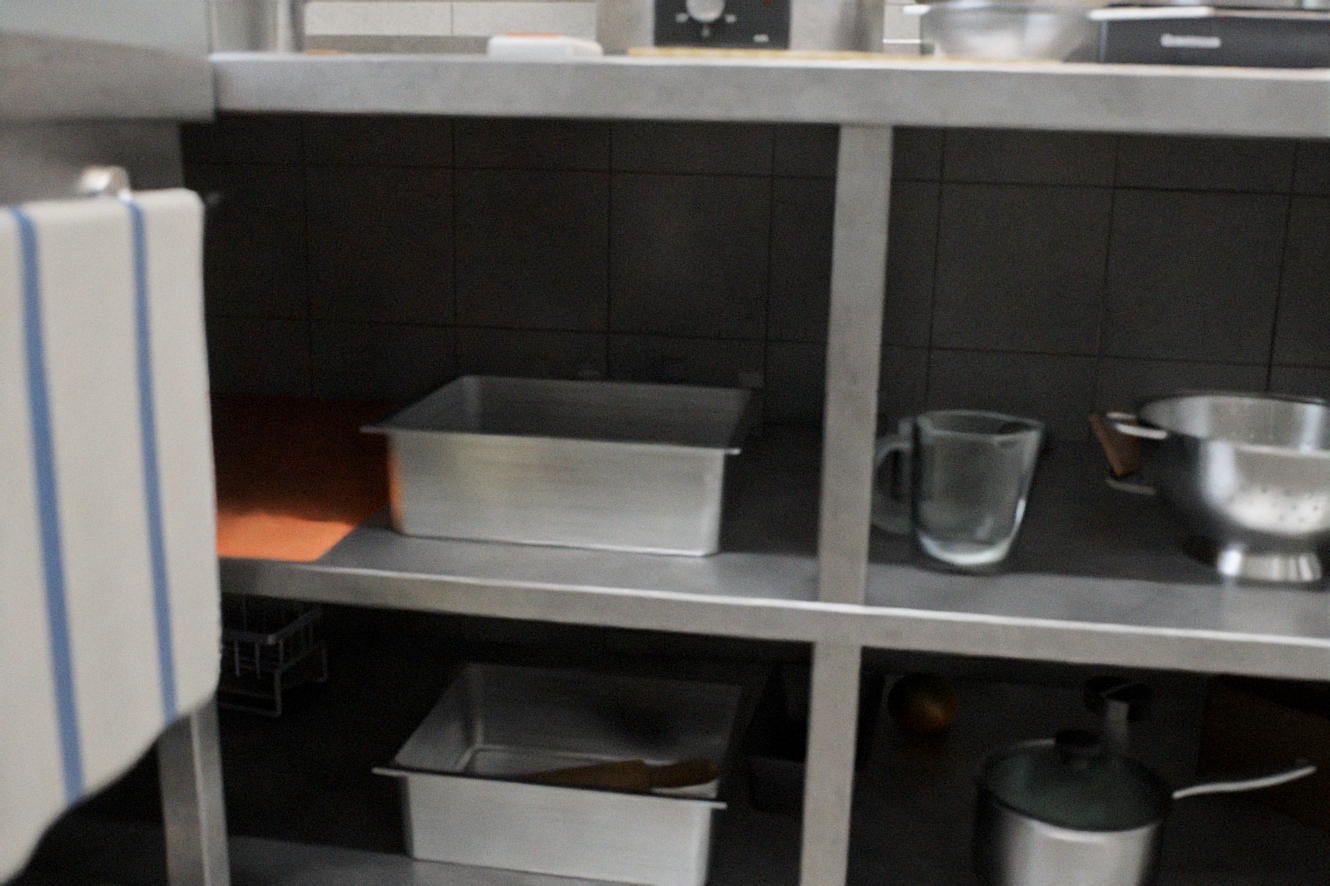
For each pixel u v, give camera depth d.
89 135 0.799
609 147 1.587
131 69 0.829
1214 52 1.040
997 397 1.584
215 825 1.051
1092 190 1.510
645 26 1.157
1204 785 1.208
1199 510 1.067
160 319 0.751
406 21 1.590
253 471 1.335
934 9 0.948
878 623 0.991
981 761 1.223
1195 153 1.483
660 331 1.631
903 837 1.275
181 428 0.776
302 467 1.355
